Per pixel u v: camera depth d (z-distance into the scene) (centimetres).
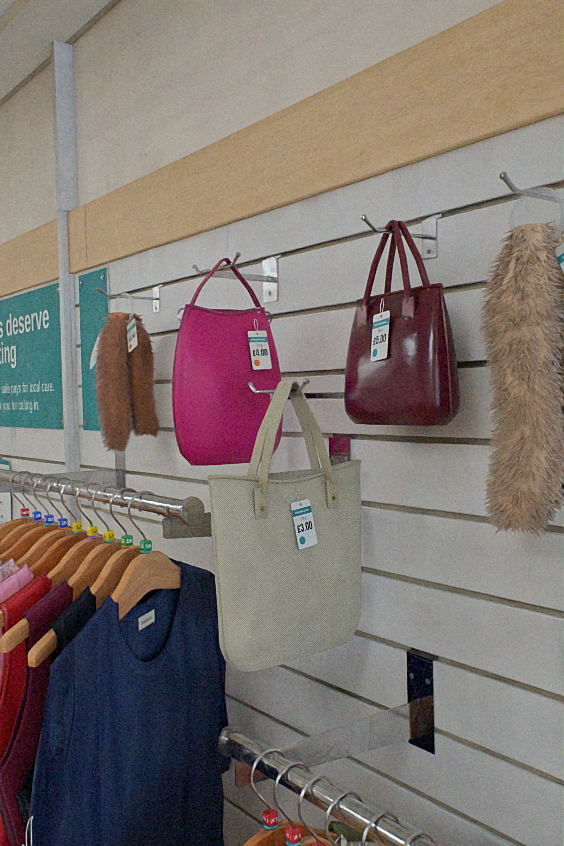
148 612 115.7
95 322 193.3
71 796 97.4
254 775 97.0
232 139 144.2
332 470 111.8
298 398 109.9
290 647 105.8
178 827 120.6
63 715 95.8
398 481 116.4
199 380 122.6
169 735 118.7
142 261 174.8
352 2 123.1
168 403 168.2
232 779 153.9
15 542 144.3
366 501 123.6
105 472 184.3
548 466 85.1
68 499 203.7
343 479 115.1
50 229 211.0
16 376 236.8
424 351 98.4
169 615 122.3
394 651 118.3
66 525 137.6
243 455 126.4
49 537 135.1
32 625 108.2
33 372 226.1
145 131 175.2
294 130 130.4
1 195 247.5
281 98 137.5
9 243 235.2
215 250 152.1
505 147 100.0
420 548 113.5
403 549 116.1
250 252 143.2
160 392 170.7
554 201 89.9
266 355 128.7
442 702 111.4
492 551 103.7
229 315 127.6
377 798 122.4
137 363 165.1
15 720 107.8
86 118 198.2
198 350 123.4
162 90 168.8
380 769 121.6
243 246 144.8
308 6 131.2
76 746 98.2
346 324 123.9
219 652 135.4
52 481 136.6
